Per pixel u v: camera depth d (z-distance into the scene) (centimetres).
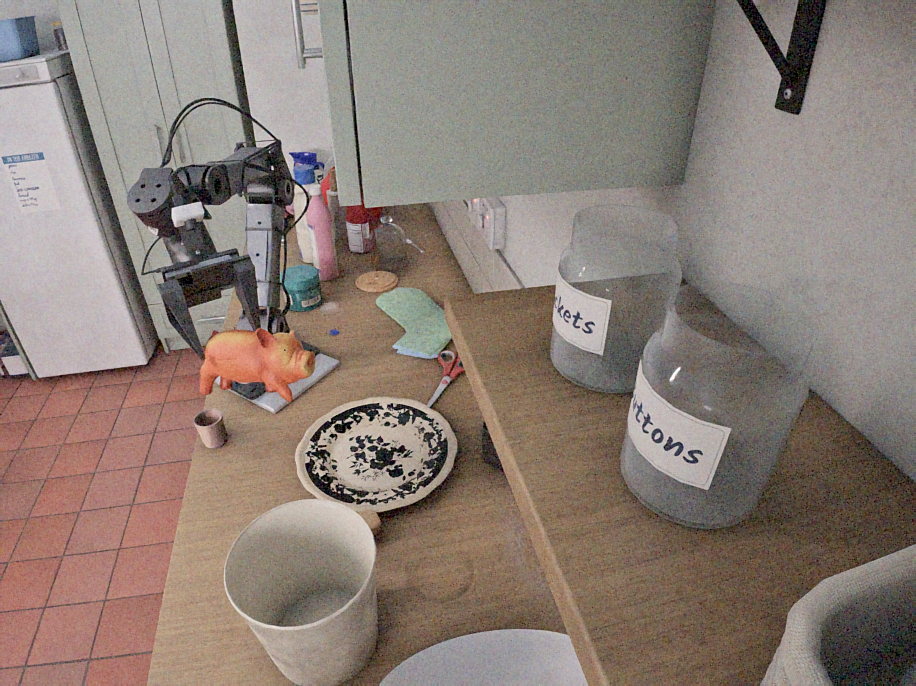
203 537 78.2
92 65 198.5
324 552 67.5
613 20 40.3
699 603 24.2
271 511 61.9
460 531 79.7
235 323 128.2
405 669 60.4
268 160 95.6
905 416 30.2
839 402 35.1
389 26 37.3
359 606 54.9
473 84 40.8
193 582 71.9
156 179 67.3
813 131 34.2
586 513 28.7
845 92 31.3
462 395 105.9
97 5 188.0
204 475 88.4
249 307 72.0
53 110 192.2
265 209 100.4
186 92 212.6
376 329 125.7
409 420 97.8
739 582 25.0
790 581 24.9
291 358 67.1
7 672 138.7
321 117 213.4
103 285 233.5
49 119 193.4
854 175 31.7
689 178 48.4
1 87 188.0
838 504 28.7
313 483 84.7
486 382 38.2
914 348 29.2
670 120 45.8
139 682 140.3
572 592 24.9
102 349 249.6
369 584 56.0
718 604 24.1
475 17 38.2
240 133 225.5
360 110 40.0
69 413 235.0
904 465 30.6
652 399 26.0
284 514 62.9
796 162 36.1
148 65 203.1
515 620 68.1
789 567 25.6
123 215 231.6
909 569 16.9
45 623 152.6
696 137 46.5
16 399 242.5
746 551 26.5
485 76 40.7
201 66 208.8
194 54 205.8
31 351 241.3
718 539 27.1
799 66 33.9
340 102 39.6
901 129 28.1
